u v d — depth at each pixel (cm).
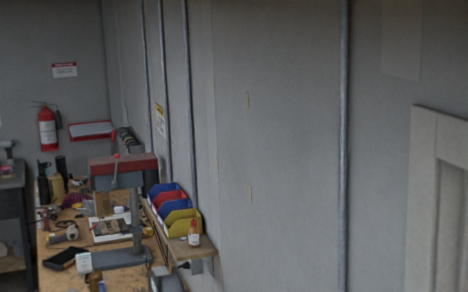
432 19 96.1
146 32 335.8
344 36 120.6
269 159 173.1
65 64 530.9
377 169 117.1
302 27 142.5
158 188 295.4
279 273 175.5
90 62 536.9
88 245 354.0
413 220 104.9
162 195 283.4
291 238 163.6
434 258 101.9
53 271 323.4
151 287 166.2
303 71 144.6
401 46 104.9
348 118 126.0
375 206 119.4
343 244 131.5
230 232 219.7
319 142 140.5
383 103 112.5
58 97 535.8
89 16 527.9
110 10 474.0
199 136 247.8
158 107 323.5
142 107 377.5
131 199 325.4
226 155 213.8
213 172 232.8
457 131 91.2
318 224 146.0
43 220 377.1
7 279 520.1
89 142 552.5
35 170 544.3
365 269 126.1
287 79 154.4
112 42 483.9
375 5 111.5
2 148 531.9
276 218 172.9
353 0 118.8
